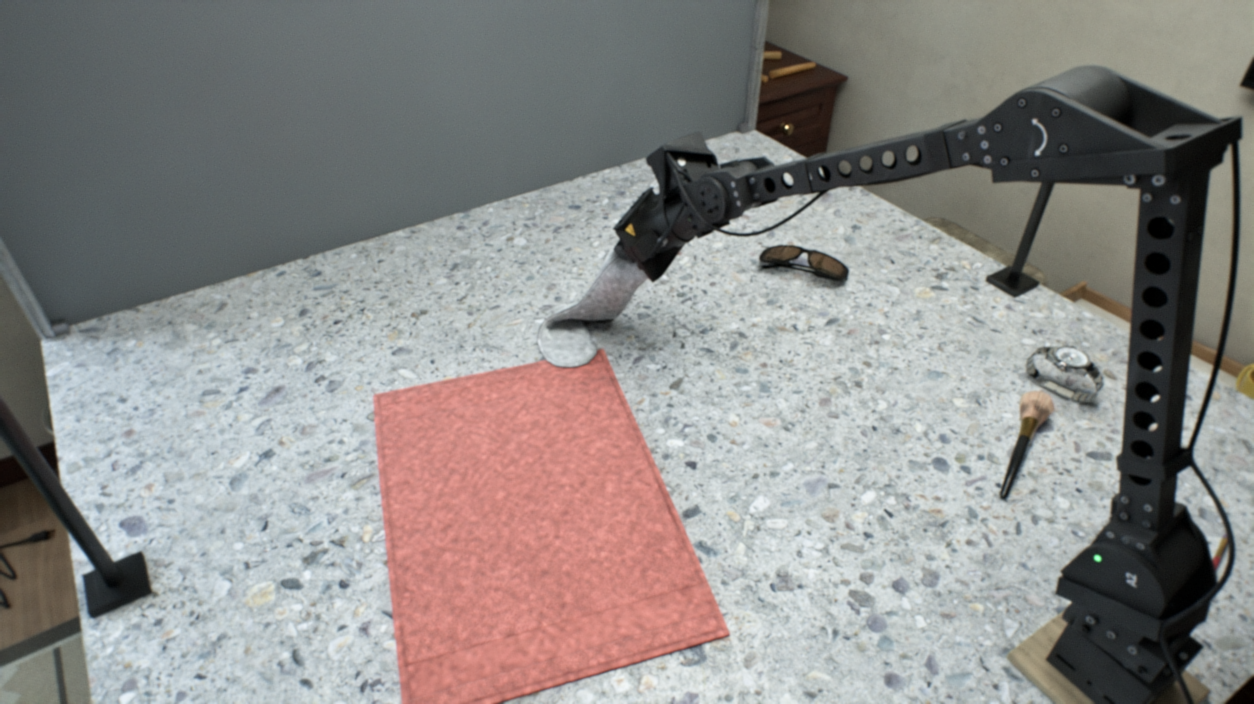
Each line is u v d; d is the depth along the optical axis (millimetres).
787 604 871
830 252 1417
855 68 2168
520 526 948
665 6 1531
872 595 880
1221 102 1471
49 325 1223
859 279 1352
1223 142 560
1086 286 1748
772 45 2330
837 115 2282
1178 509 700
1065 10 1648
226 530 951
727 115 1766
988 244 1868
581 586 885
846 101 2236
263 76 1215
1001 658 823
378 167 1391
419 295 1319
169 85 1154
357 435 1071
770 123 2124
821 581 894
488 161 1503
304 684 803
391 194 1432
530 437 1061
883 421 1089
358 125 1333
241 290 1331
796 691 796
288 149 1292
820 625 852
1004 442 1058
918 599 876
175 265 1294
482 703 783
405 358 1195
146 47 1114
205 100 1189
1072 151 582
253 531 949
